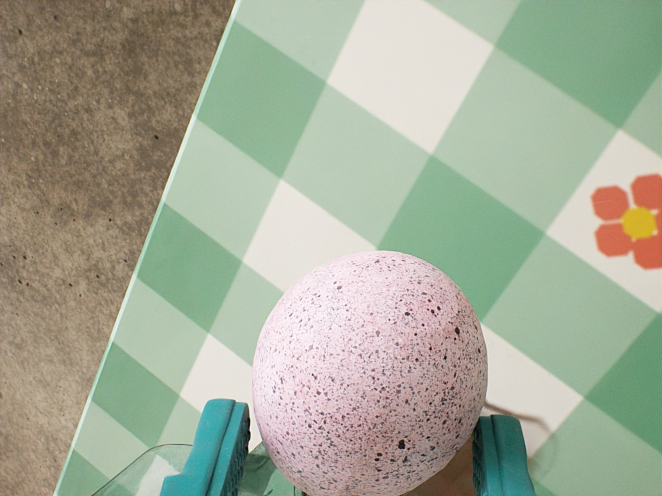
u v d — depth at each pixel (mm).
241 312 509
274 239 477
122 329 564
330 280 212
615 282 395
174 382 560
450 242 427
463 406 208
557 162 386
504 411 450
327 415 202
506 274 419
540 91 377
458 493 486
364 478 210
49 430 1976
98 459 633
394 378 199
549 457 448
